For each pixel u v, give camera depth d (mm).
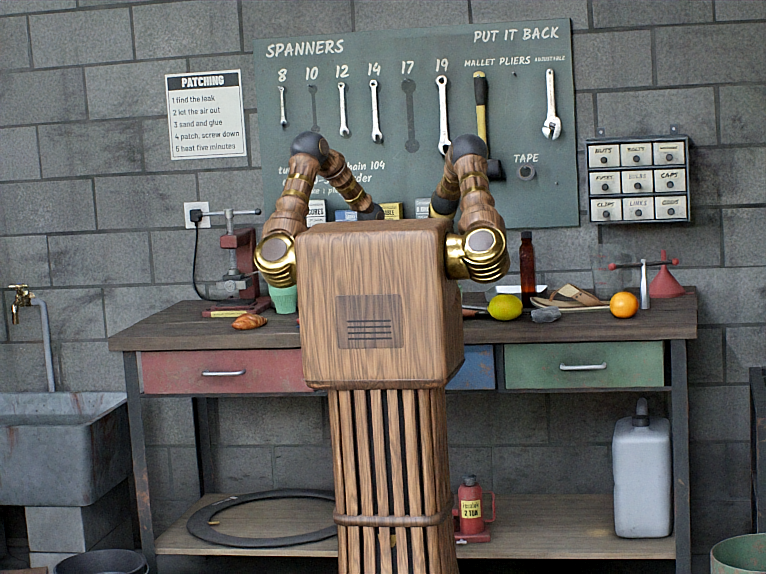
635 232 4322
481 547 4000
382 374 3181
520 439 4504
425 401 3202
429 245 3106
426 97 4360
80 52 4579
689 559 3835
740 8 4145
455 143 3400
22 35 4609
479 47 4302
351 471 3255
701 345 4340
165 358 4028
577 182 4313
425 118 4372
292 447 4663
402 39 4345
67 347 4766
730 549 3513
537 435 4491
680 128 4241
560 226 4346
